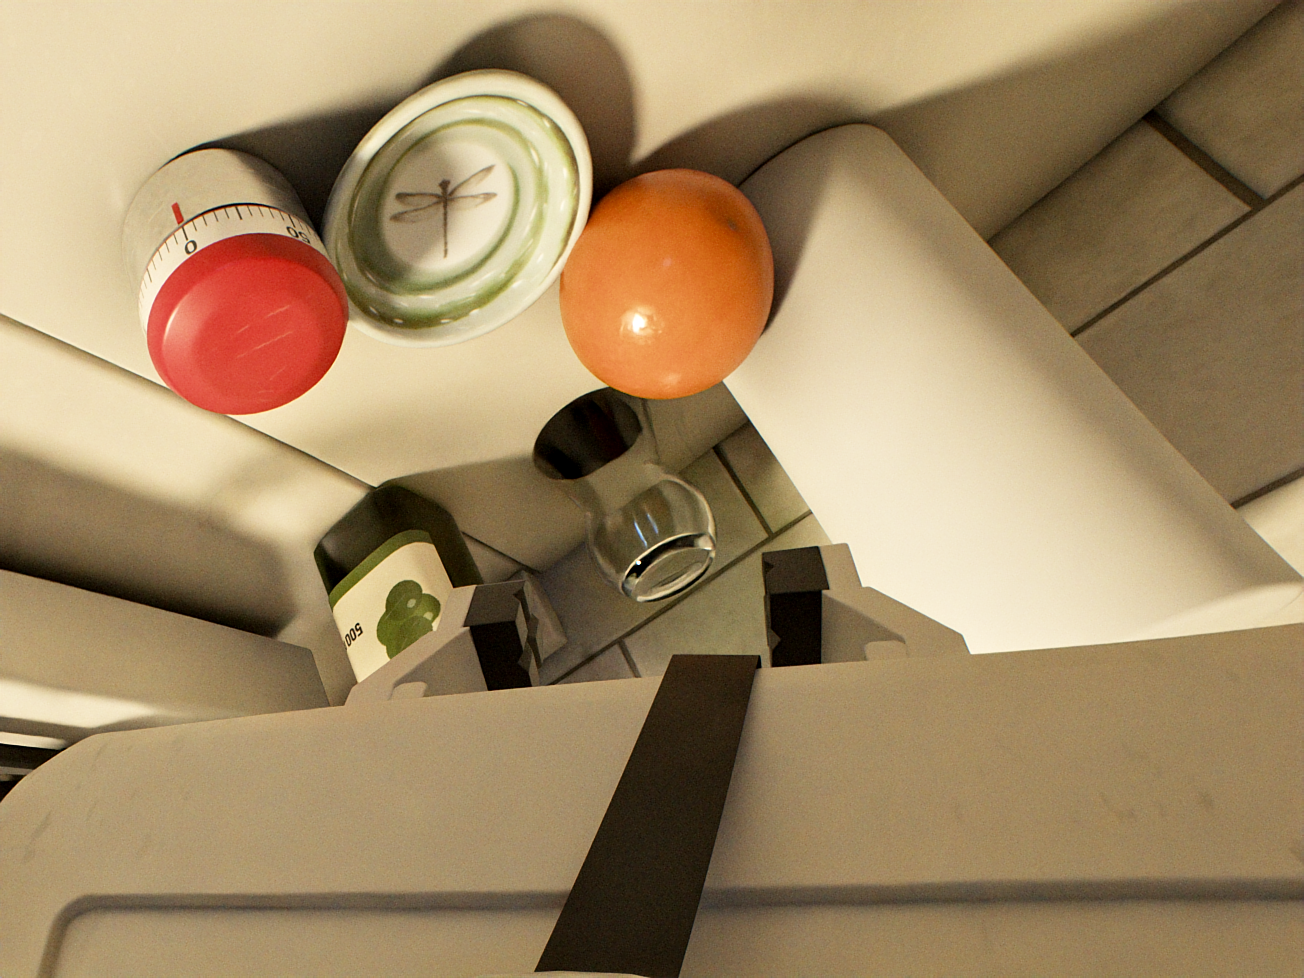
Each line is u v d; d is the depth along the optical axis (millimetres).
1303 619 286
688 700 99
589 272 265
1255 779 70
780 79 259
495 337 331
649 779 87
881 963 74
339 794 112
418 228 266
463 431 379
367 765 115
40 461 320
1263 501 294
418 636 371
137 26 198
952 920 74
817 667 101
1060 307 335
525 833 97
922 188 267
